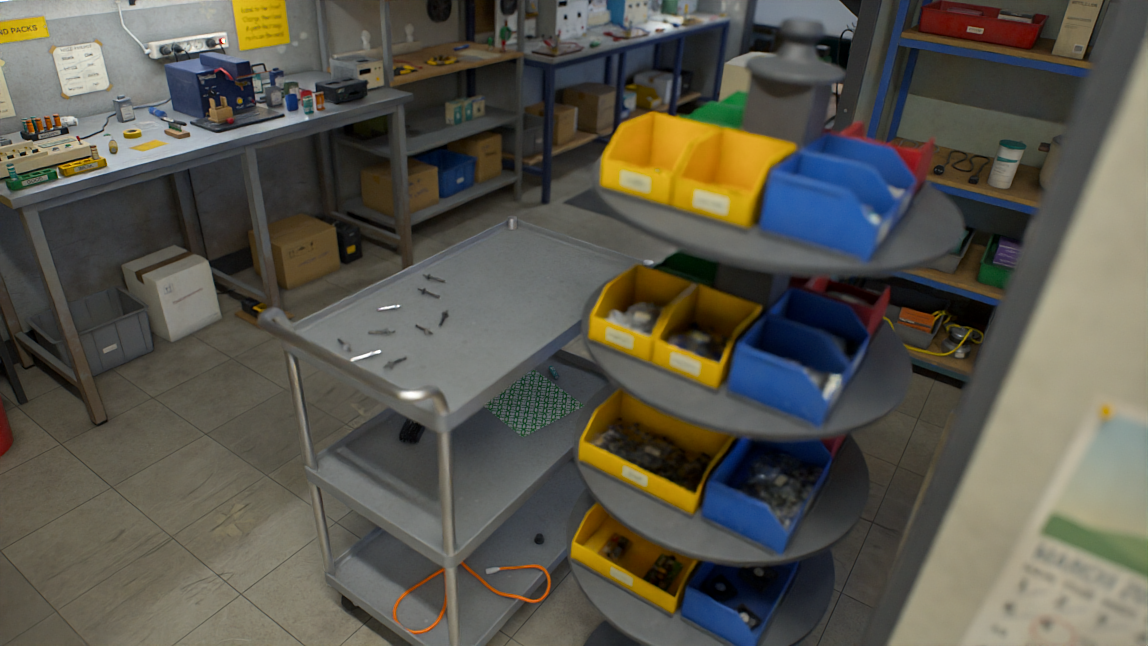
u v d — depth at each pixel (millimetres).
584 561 1461
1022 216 2885
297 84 2942
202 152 2445
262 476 2330
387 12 3129
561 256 1859
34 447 2378
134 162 2292
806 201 915
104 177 2204
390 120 3365
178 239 3168
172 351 2894
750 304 1172
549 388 1967
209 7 2937
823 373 1103
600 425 1371
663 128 1132
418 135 3728
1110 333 638
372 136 3661
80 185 2152
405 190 3359
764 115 1043
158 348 2907
